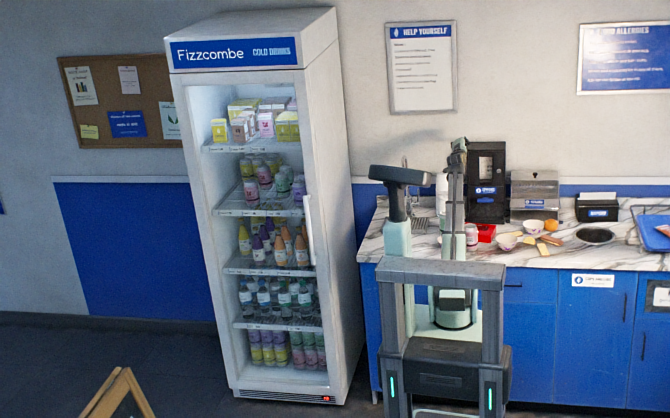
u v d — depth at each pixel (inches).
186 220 164.45
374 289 135.64
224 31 120.73
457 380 100.75
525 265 125.97
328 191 132.89
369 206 153.01
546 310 129.80
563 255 126.20
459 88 138.05
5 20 152.36
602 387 134.27
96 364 169.99
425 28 134.36
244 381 148.71
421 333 107.33
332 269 136.68
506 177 143.30
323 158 129.12
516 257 126.97
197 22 131.89
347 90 142.98
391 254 100.43
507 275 128.44
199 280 171.02
